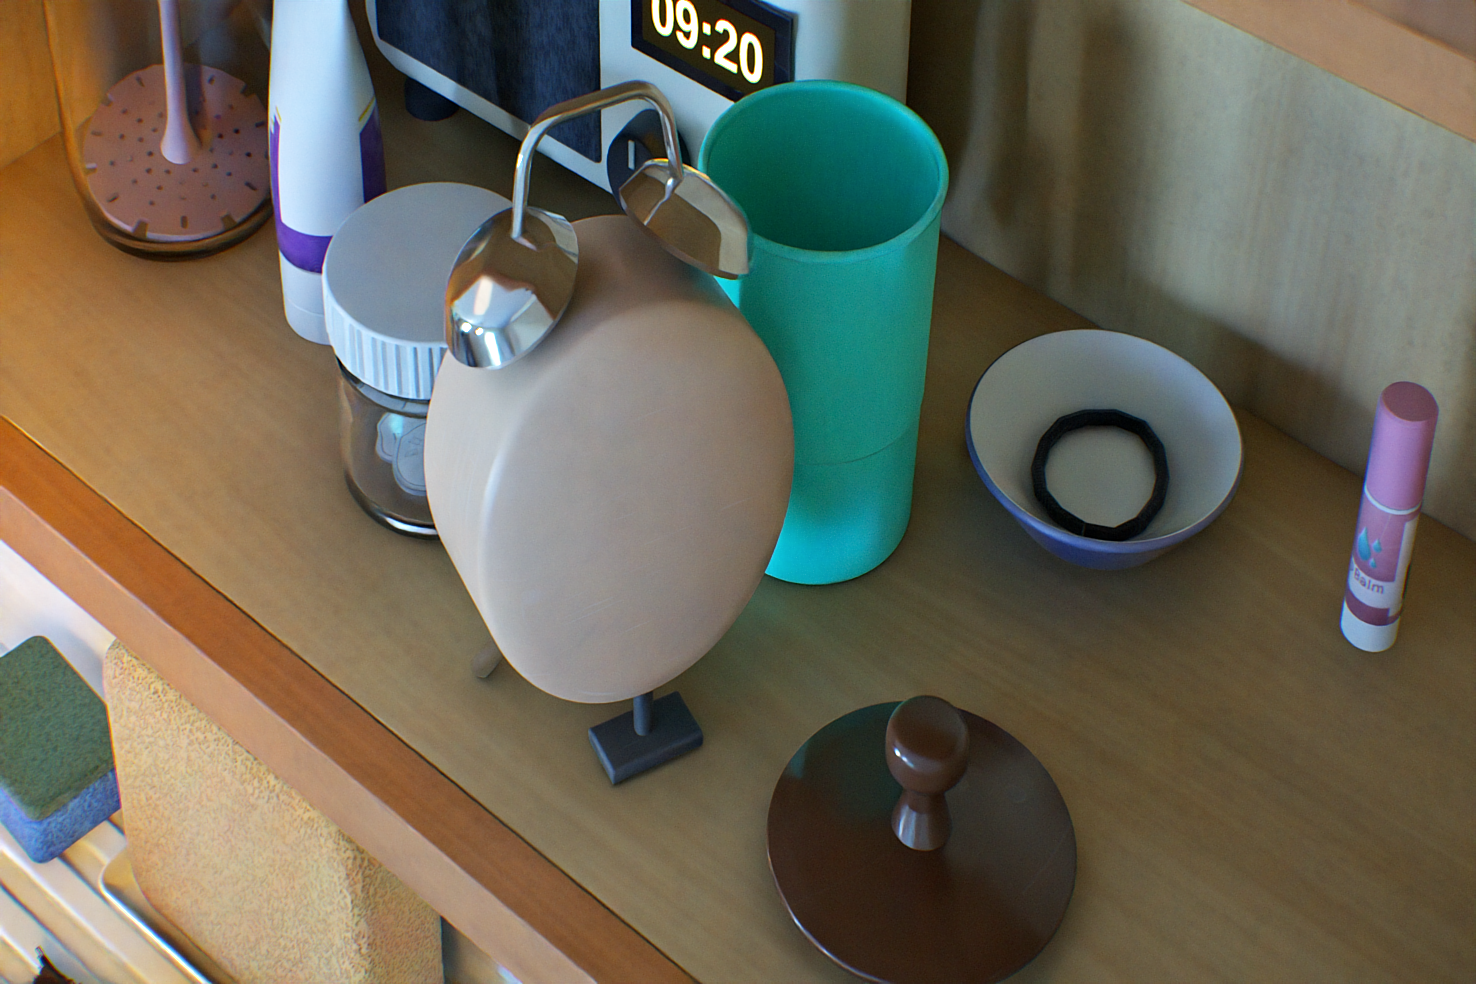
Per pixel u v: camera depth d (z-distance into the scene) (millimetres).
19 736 1285
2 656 1324
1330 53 391
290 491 774
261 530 762
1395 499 709
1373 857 683
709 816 688
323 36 764
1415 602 751
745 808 690
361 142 789
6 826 1285
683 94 805
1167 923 666
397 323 726
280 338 825
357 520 766
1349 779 702
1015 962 643
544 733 707
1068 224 831
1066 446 783
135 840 1221
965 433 800
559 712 713
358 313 729
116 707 1179
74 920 1254
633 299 642
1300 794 698
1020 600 748
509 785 694
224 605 740
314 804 714
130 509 767
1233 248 789
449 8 860
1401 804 696
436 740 705
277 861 1130
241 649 727
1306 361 787
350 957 1120
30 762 1273
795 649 732
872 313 700
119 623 754
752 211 754
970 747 691
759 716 713
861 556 748
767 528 682
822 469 726
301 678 720
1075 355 795
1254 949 660
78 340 822
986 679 725
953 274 856
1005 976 642
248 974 1195
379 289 737
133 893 1257
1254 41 755
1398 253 749
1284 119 758
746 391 658
